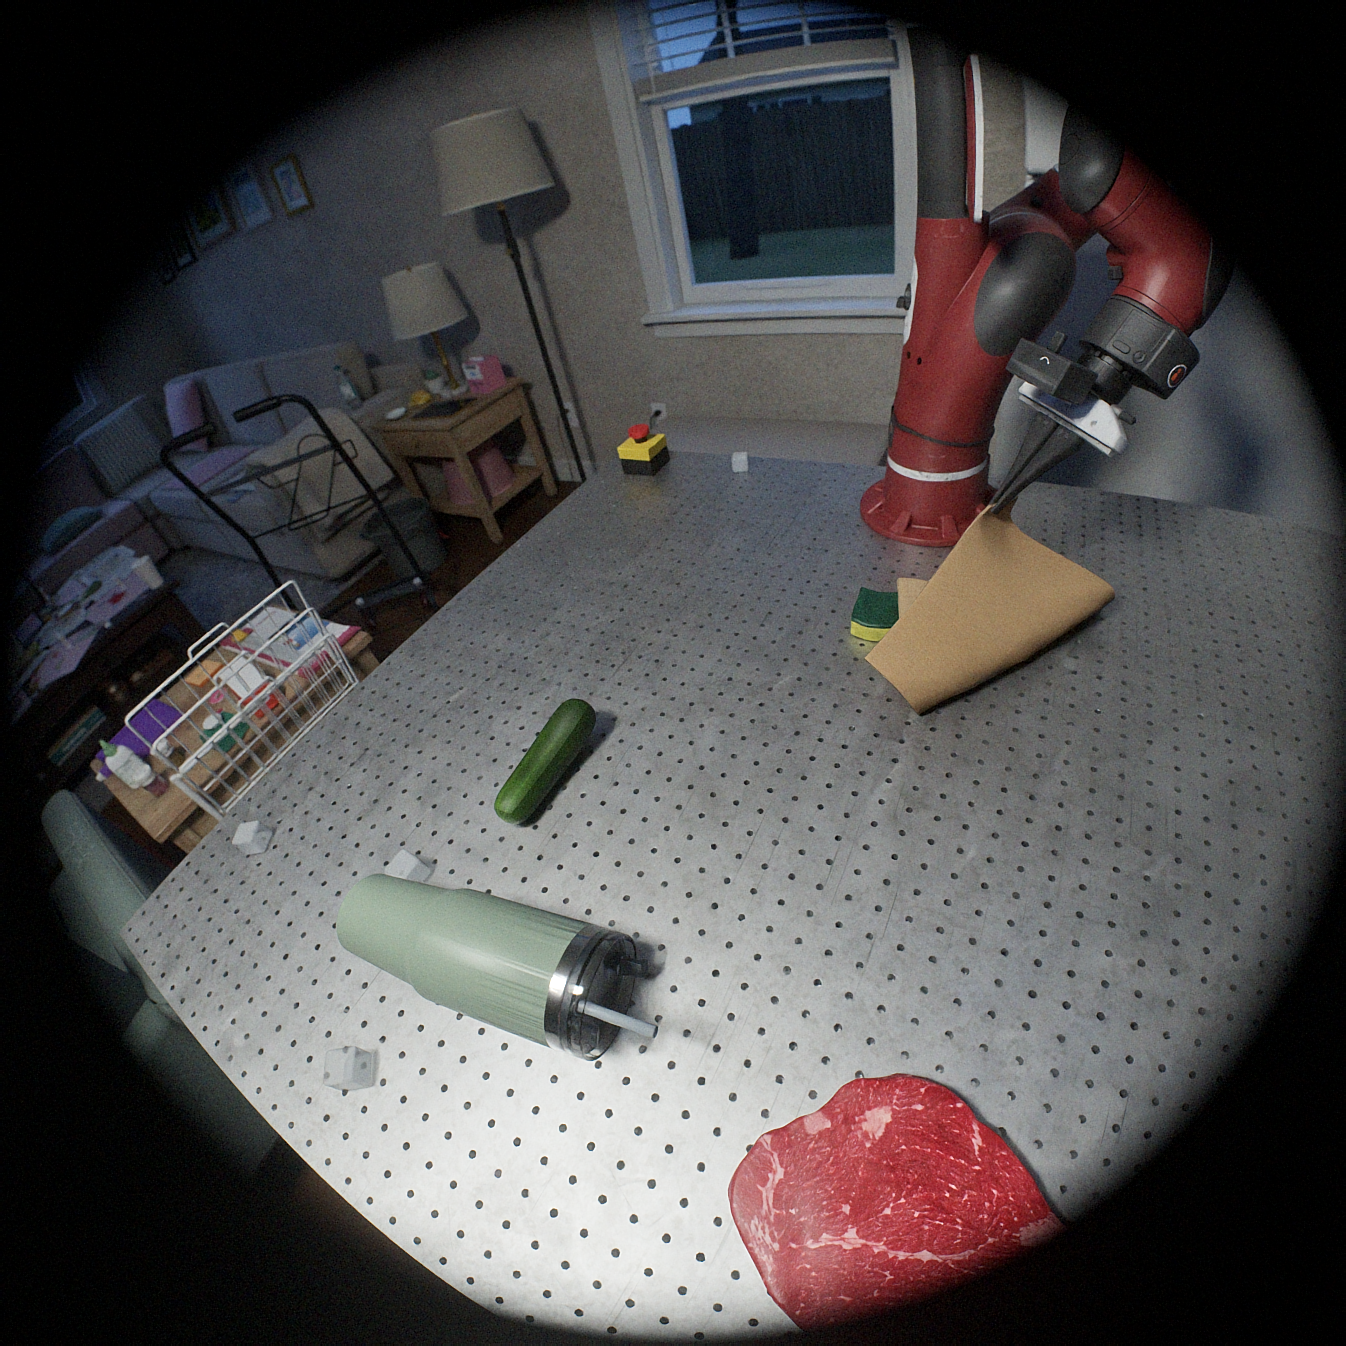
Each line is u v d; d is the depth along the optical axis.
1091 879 0.455
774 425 2.079
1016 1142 0.340
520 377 2.547
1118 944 0.415
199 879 0.604
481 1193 0.368
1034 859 0.478
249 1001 0.496
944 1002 0.415
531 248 2.218
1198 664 0.585
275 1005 0.489
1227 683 0.560
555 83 1.722
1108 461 1.130
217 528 2.885
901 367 0.737
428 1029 0.460
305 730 1.171
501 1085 0.422
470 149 1.610
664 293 2.121
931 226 0.597
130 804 1.062
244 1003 0.493
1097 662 0.613
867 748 0.589
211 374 3.118
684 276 2.132
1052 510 0.822
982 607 0.590
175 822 1.020
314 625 1.381
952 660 0.576
